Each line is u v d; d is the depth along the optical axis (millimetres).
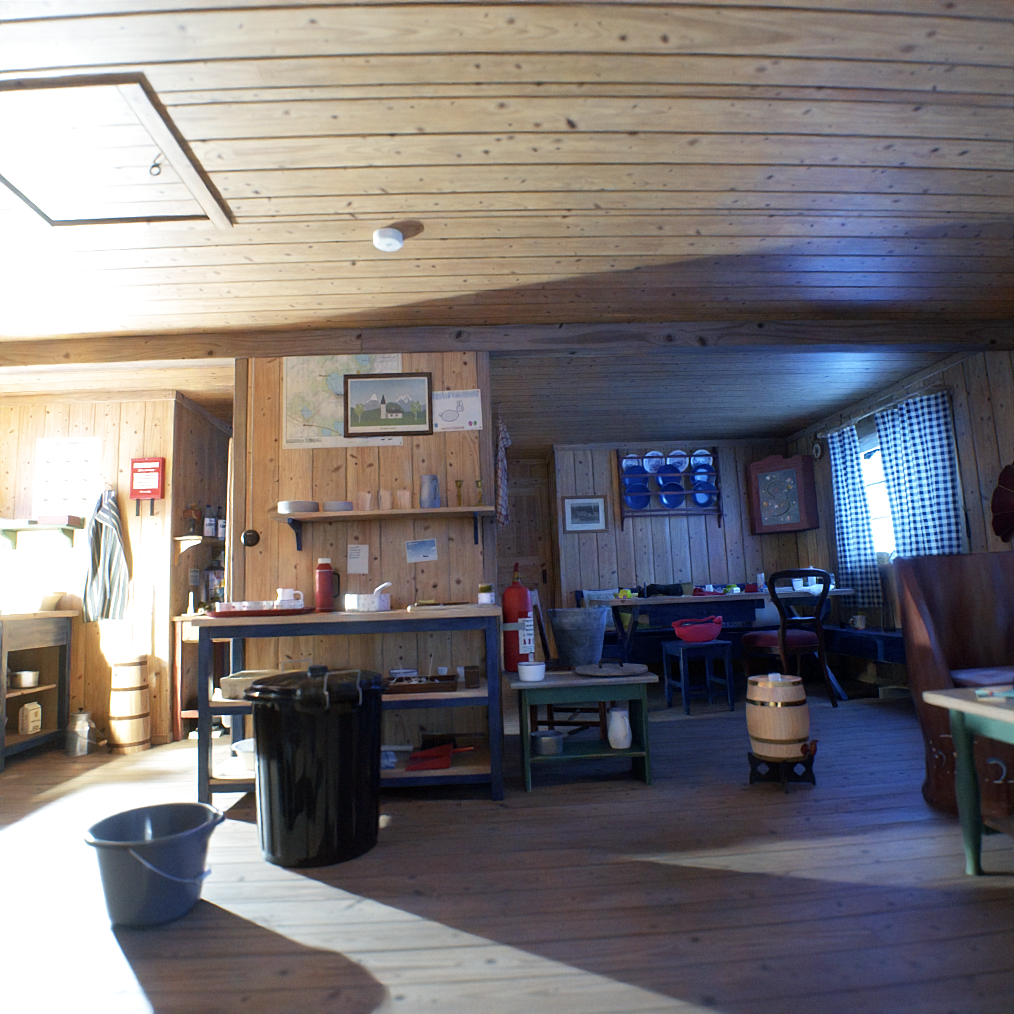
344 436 3187
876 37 1565
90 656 3862
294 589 3097
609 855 2008
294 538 3129
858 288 3008
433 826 2327
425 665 3073
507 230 2429
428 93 1725
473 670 2733
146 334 3219
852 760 2897
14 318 2946
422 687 2661
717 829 2176
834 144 1979
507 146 1956
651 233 2484
